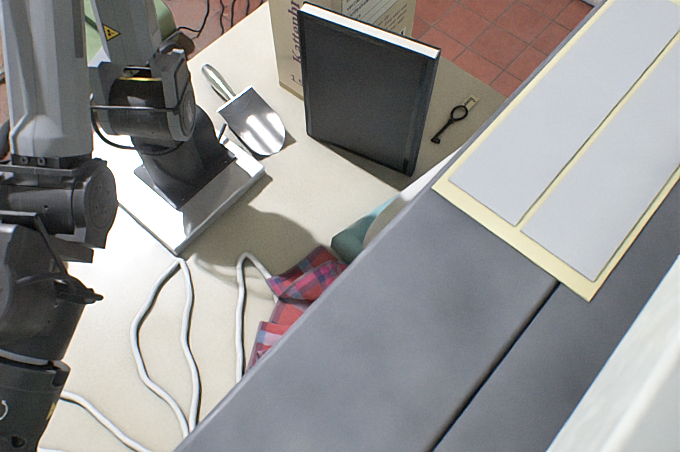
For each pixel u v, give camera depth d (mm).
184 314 637
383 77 590
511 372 276
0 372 379
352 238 605
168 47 1826
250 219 697
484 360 278
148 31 521
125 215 699
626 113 343
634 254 304
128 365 618
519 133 336
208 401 601
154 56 546
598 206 314
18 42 384
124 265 670
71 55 391
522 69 1917
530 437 263
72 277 386
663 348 182
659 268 300
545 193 319
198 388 602
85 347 626
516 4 2052
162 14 1778
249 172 707
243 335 633
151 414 595
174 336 632
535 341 283
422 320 287
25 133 394
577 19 2020
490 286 296
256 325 638
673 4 383
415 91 586
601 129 339
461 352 280
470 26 2004
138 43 521
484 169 325
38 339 396
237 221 696
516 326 286
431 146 745
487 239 307
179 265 670
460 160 329
